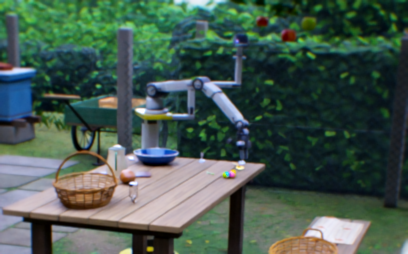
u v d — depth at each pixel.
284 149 7.467
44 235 3.934
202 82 4.792
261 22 5.174
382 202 6.980
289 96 7.326
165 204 3.986
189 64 7.504
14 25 9.781
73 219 3.747
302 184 7.508
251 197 7.233
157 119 5.012
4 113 9.337
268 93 7.000
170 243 3.781
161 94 5.020
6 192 7.212
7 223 6.254
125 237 5.969
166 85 4.934
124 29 7.214
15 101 9.409
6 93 9.263
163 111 5.023
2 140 9.426
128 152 7.526
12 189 7.320
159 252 3.786
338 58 7.120
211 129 7.611
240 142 4.727
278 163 7.518
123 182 4.359
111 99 9.038
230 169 4.814
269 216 6.624
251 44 7.336
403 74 6.659
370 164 6.920
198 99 7.569
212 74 7.469
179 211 3.864
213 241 5.919
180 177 4.576
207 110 7.573
